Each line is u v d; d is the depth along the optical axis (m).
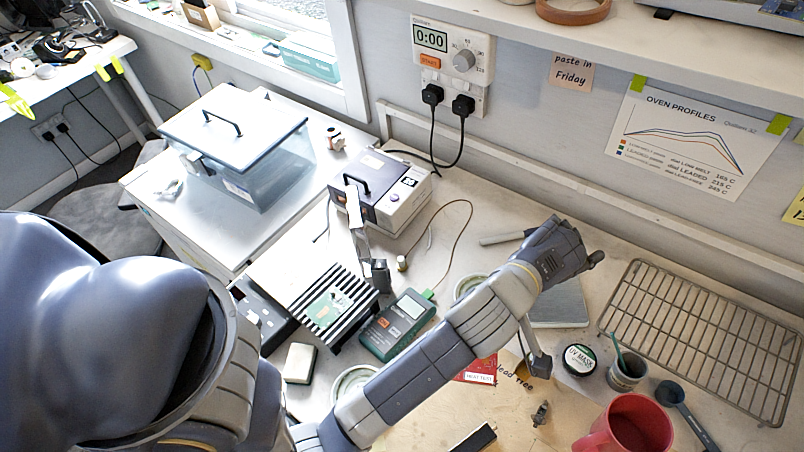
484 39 0.531
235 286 0.832
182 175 1.121
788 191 0.638
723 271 0.796
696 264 0.824
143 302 0.256
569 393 0.695
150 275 0.271
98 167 2.431
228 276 0.987
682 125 0.670
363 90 1.089
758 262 0.724
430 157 1.073
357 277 0.797
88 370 0.237
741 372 0.659
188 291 0.284
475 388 0.715
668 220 0.780
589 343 0.744
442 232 0.925
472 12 0.520
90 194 1.612
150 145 1.418
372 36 0.963
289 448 0.428
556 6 0.510
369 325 0.779
